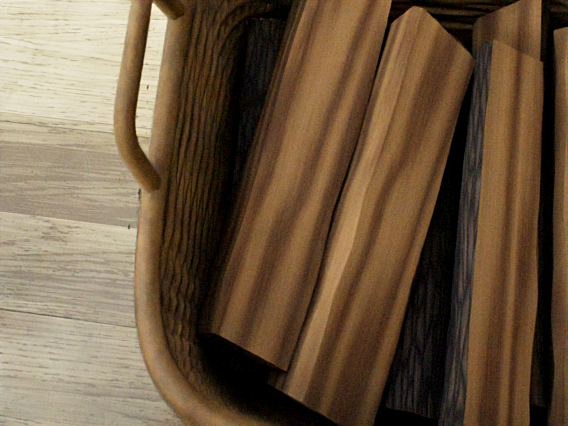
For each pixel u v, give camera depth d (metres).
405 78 0.577
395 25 0.619
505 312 0.556
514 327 0.560
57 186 0.819
